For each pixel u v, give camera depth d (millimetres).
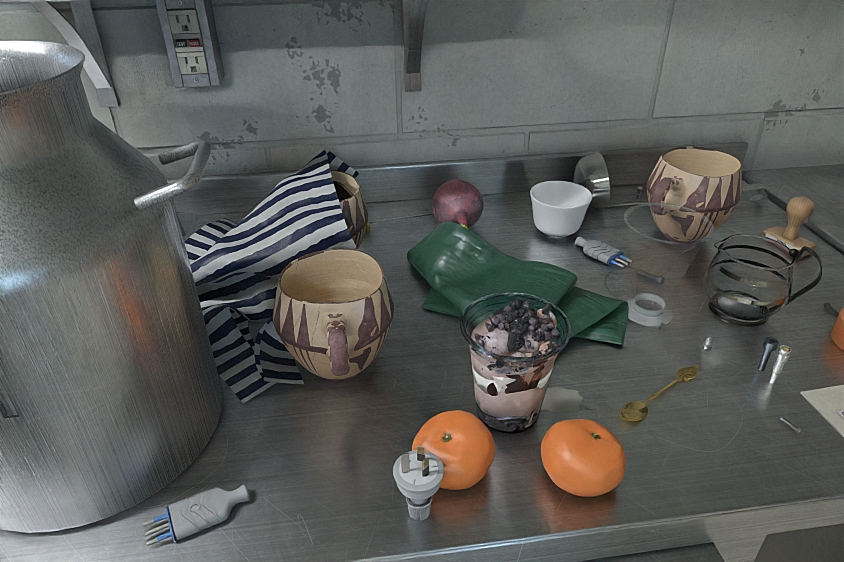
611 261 823
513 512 515
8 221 384
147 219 450
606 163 1007
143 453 498
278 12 830
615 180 1027
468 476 510
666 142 1021
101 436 466
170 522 493
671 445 573
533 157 984
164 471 523
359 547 489
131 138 893
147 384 479
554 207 843
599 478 501
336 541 493
